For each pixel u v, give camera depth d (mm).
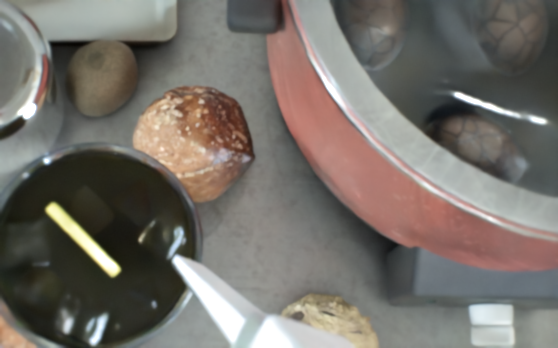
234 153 449
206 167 443
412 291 423
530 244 350
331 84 329
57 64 516
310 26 332
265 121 519
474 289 424
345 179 397
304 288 494
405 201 362
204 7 535
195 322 483
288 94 407
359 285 497
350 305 476
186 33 529
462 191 319
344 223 506
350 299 495
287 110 423
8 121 407
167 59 524
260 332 247
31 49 416
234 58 528
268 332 243
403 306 475
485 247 373
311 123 388
